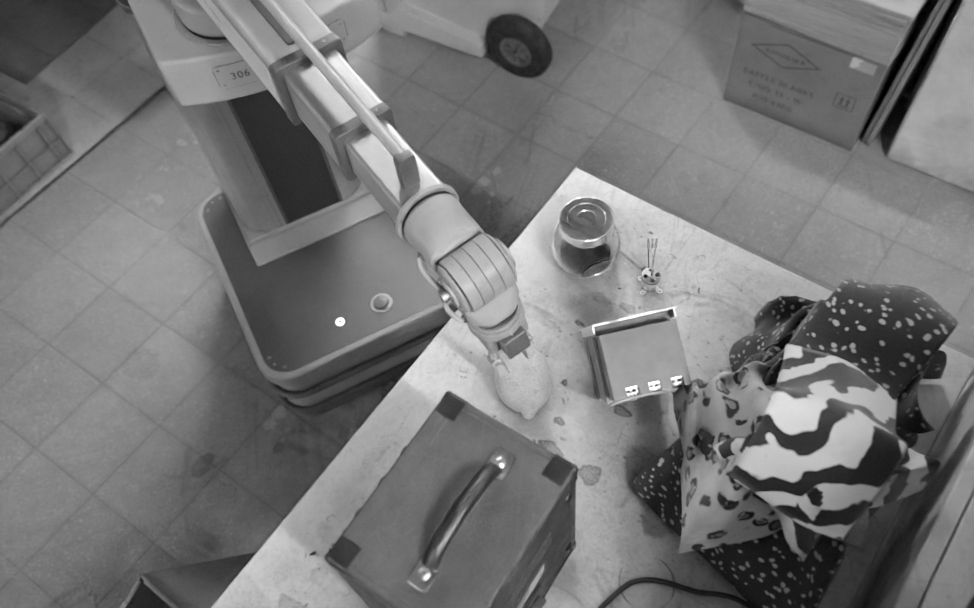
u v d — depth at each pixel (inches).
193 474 79.84
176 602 55.56
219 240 79.44
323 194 78.03
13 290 91.42
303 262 77.60
